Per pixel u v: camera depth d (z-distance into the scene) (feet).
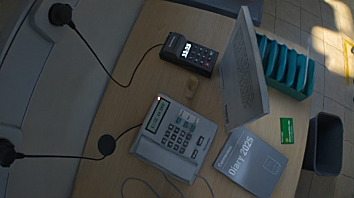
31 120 1.070
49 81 1.154
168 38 1.900
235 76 1.329
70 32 1.200
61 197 1.642
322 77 4.263
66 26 0.938
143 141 1.523
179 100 1.870
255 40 0.960
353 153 3.743
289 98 1.789
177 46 1.800
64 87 1.342
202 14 2.065
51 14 0.771
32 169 1.163
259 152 1.642
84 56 1.474
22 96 0.829
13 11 0.680
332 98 4.120
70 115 1.525
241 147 1.666
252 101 1.024
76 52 1.352
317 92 4.197
